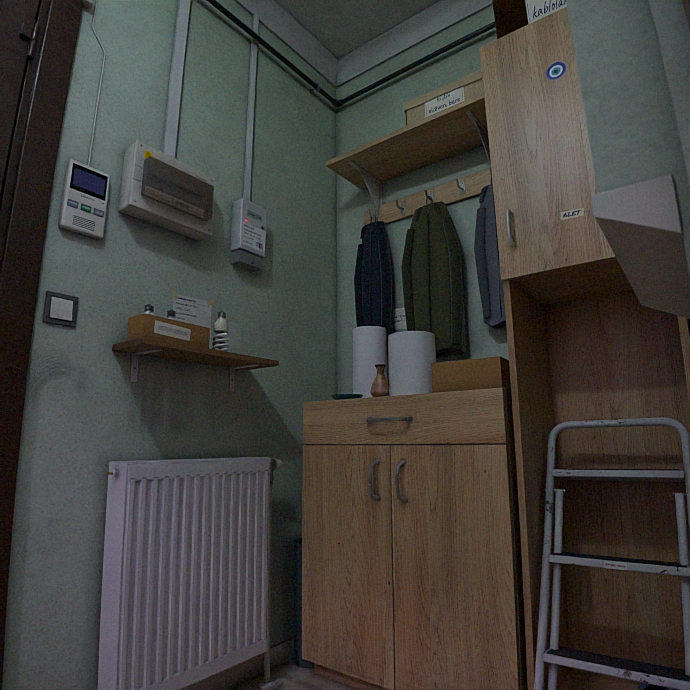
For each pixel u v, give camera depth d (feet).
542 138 4.297
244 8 6.358
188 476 4.355
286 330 6.251
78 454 4.005
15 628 3.439
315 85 7.206
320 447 5.335
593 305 4.937
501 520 4.013
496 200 4.490
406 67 6.862
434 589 4.274
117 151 4.641
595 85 1.664
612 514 4.532
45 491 3.758
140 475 3.990
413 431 4.659
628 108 1.584
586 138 4.051
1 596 3.358
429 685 4.151
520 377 4.272
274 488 5.731
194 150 5.411
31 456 3.712
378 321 6.373
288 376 6.172
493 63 4.723
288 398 6.120
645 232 1.546
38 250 3.899
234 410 5.409
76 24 4.367
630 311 4.711
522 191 4.344
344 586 4.862
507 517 3.987
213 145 5.647
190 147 5.370
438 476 4.427
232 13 6.174
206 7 5.814
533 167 4.311
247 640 4.613
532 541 4.014
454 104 5.565
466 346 5.680
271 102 6.582
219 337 5.032
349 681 4.887
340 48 7.410
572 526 4.733
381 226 6.633
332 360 6.932
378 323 6.367
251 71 6.273
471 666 3.959
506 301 4.352
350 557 4.873
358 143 7.430
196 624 4.222
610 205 1.567
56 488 3.827
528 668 3.743
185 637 4.117
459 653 4.040
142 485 3.992
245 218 5.663
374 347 5.815
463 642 4.035
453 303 5.717
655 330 4.549
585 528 4.657
